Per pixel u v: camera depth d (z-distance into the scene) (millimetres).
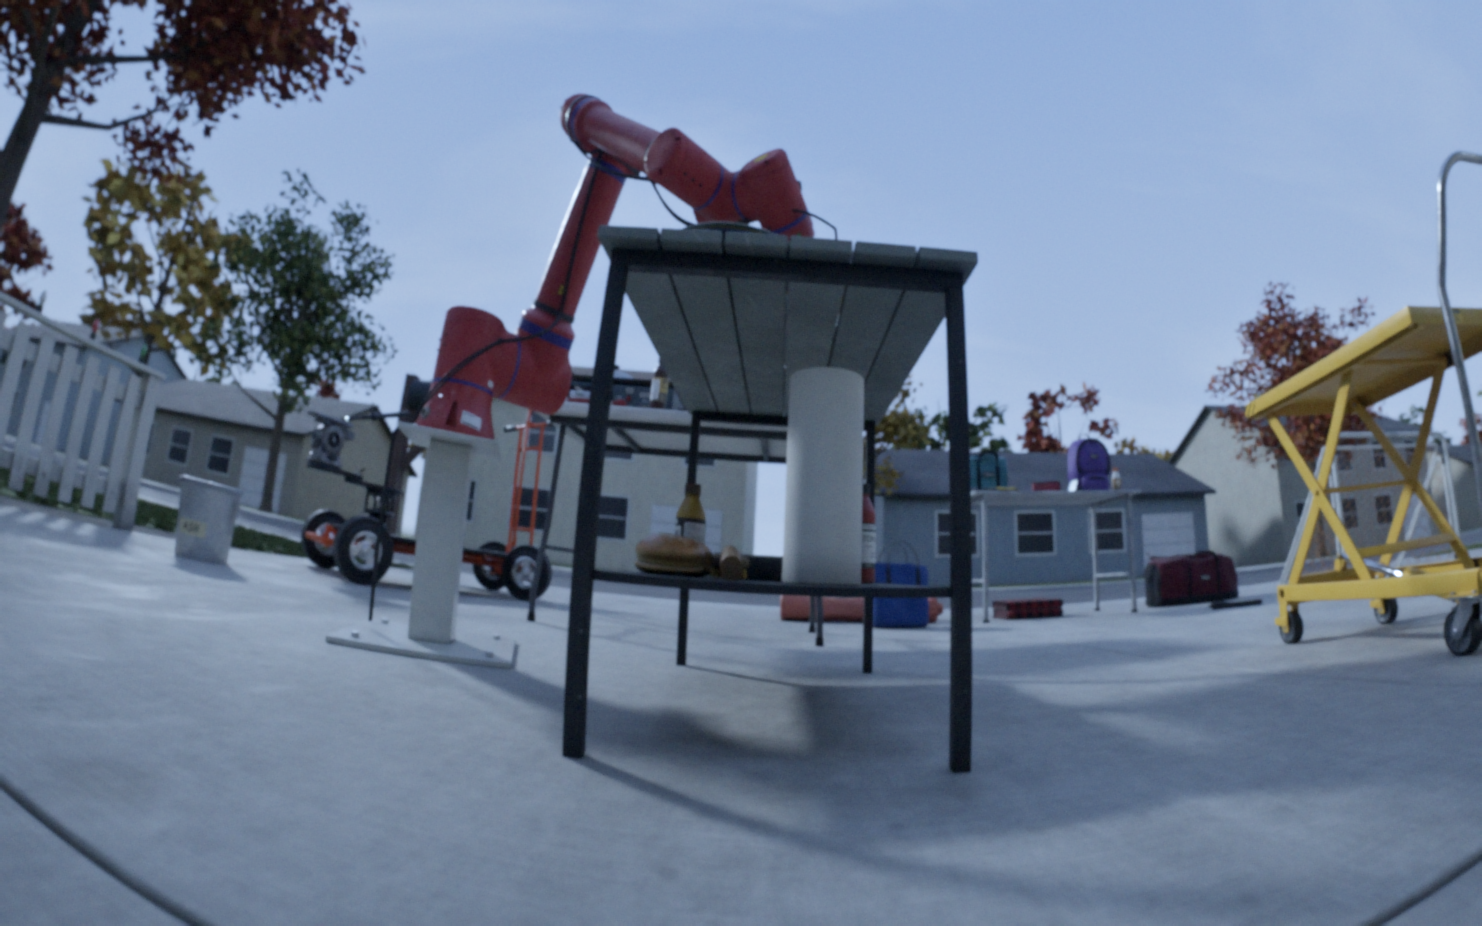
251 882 211
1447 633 805
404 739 546
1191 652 1485
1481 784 325
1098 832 458
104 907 123
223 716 416
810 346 1160
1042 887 371
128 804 207
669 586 712
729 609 3909
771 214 1154
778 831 489
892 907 357
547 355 1467
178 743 320
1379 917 228
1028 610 3330
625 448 2680
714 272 838
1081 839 448
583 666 659
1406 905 230
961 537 758
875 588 739
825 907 356
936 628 2875
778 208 1148
